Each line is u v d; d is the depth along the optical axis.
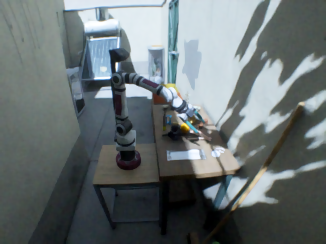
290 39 0.498
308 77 0.448
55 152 1.234
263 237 0.664
